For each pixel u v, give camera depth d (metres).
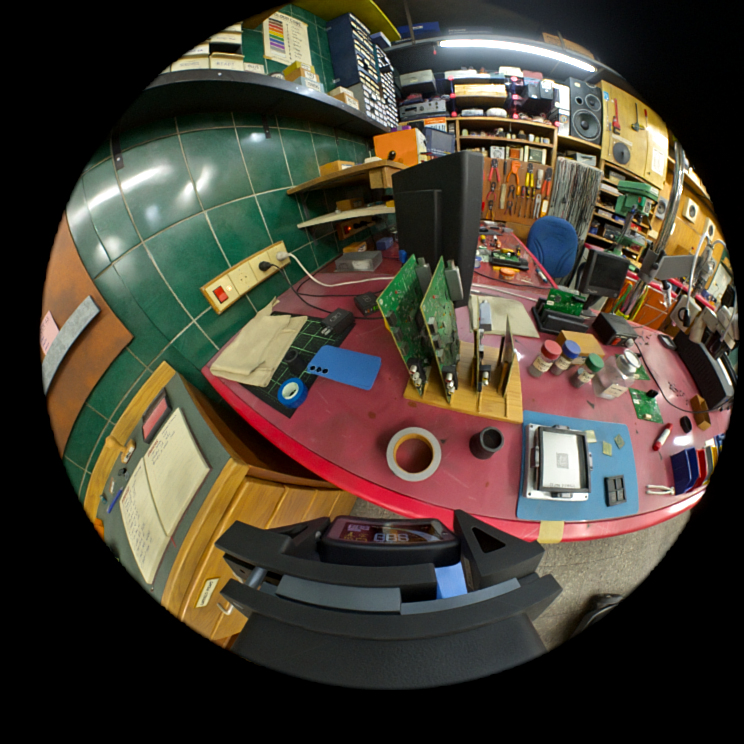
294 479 0.305
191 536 0.079
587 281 0.301
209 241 0.352
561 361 0.243
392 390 0.305
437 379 0.295
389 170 0.433
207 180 0.269
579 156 0.604
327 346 0.392
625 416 0.164
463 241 0.248
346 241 0.992
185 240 0.285
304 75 0.223
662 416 0.116
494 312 0.413
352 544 0.054
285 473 0.286
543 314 0.348
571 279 1.309
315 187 0.558
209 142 0.208
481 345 0.198
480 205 0.212
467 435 0.231
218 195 0.321
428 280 0.262
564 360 0.237
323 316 0.497
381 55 0.358
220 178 0.300
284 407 0.294
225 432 0.262
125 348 0.181
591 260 0.272
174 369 0.320
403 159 0.731
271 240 0.560
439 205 0.250
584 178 0.670
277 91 0.202
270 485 0.224
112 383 0.142
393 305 0.199
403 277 0.223
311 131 0.492
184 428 0.192
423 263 0.249
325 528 0.069
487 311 0.227
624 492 0.085
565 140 0.601
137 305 0.204
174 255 0.269
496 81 0.478
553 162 0.763
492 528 0.056
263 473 0.229
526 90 0.424
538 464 0.157
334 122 0.526
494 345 0.345
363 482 0.202
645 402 0.156
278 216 0.549
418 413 0.269
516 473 0.177
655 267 0.158
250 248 0.490
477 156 0.160
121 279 0.149
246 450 0.260
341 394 0.309
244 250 0.472
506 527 0.131
